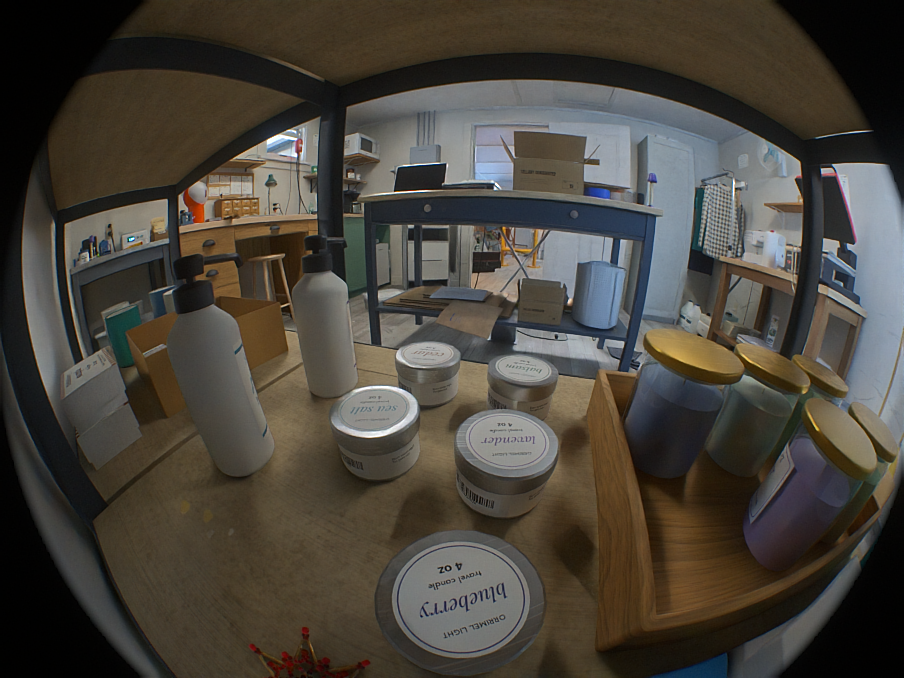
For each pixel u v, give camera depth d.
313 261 0.232
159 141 0.205
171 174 0.369
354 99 0.278
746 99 0.122
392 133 2.931
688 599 0.074
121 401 0.136
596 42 0.157
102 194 0.213
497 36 0.180
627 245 2.668
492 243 8.940
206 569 0.083
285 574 0.102
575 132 2.269
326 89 0.258
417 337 1.928
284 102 0.277
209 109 0.206
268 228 1.670
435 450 0.215
